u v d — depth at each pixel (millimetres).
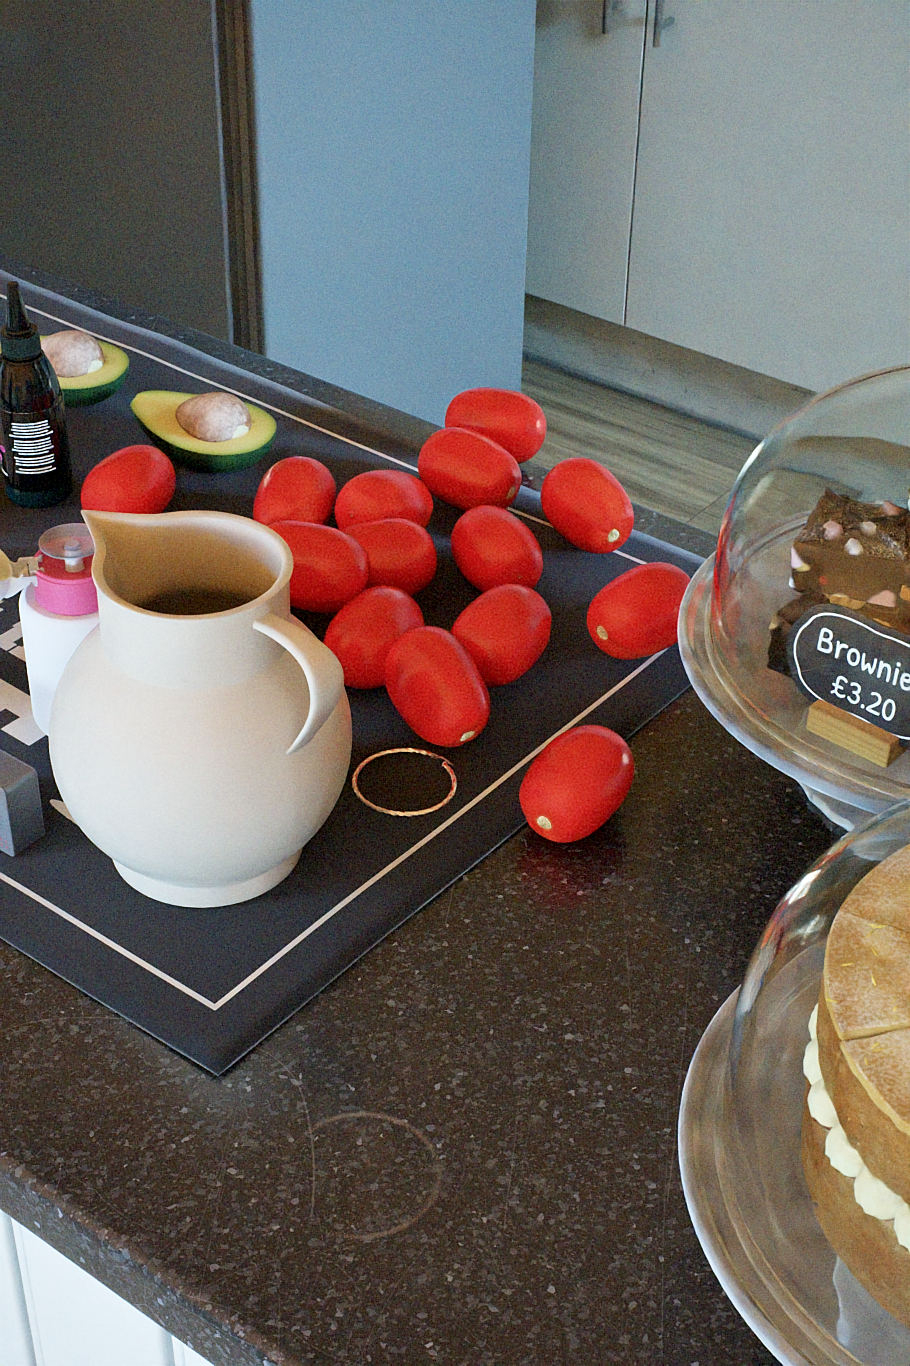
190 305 2632
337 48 2466
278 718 901
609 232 3107
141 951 939
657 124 2961
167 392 1320
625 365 3289
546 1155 849
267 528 925
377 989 926
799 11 2735
